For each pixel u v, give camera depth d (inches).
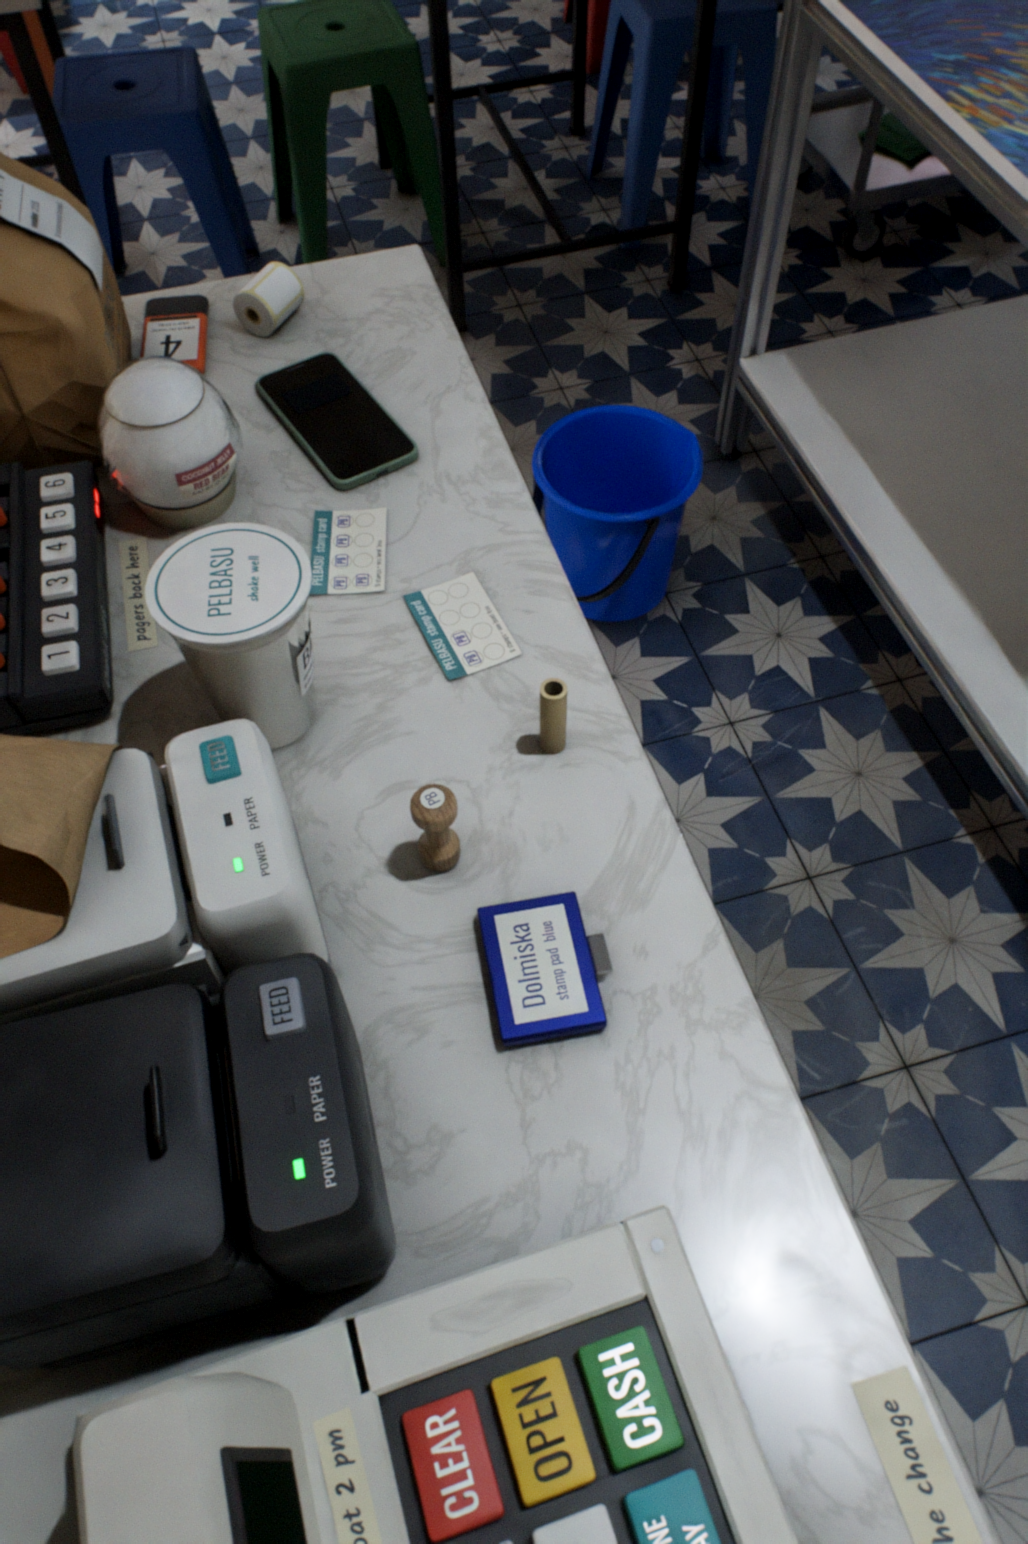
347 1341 19.76
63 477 32.69
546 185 110.45
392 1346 19.70
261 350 38.65
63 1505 20.06
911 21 56.59
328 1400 19.26
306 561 25.91
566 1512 18.48
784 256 102.86
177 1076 19.80
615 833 27.55
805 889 66.50
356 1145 19.15
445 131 83.95
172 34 129.71
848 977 63.33
